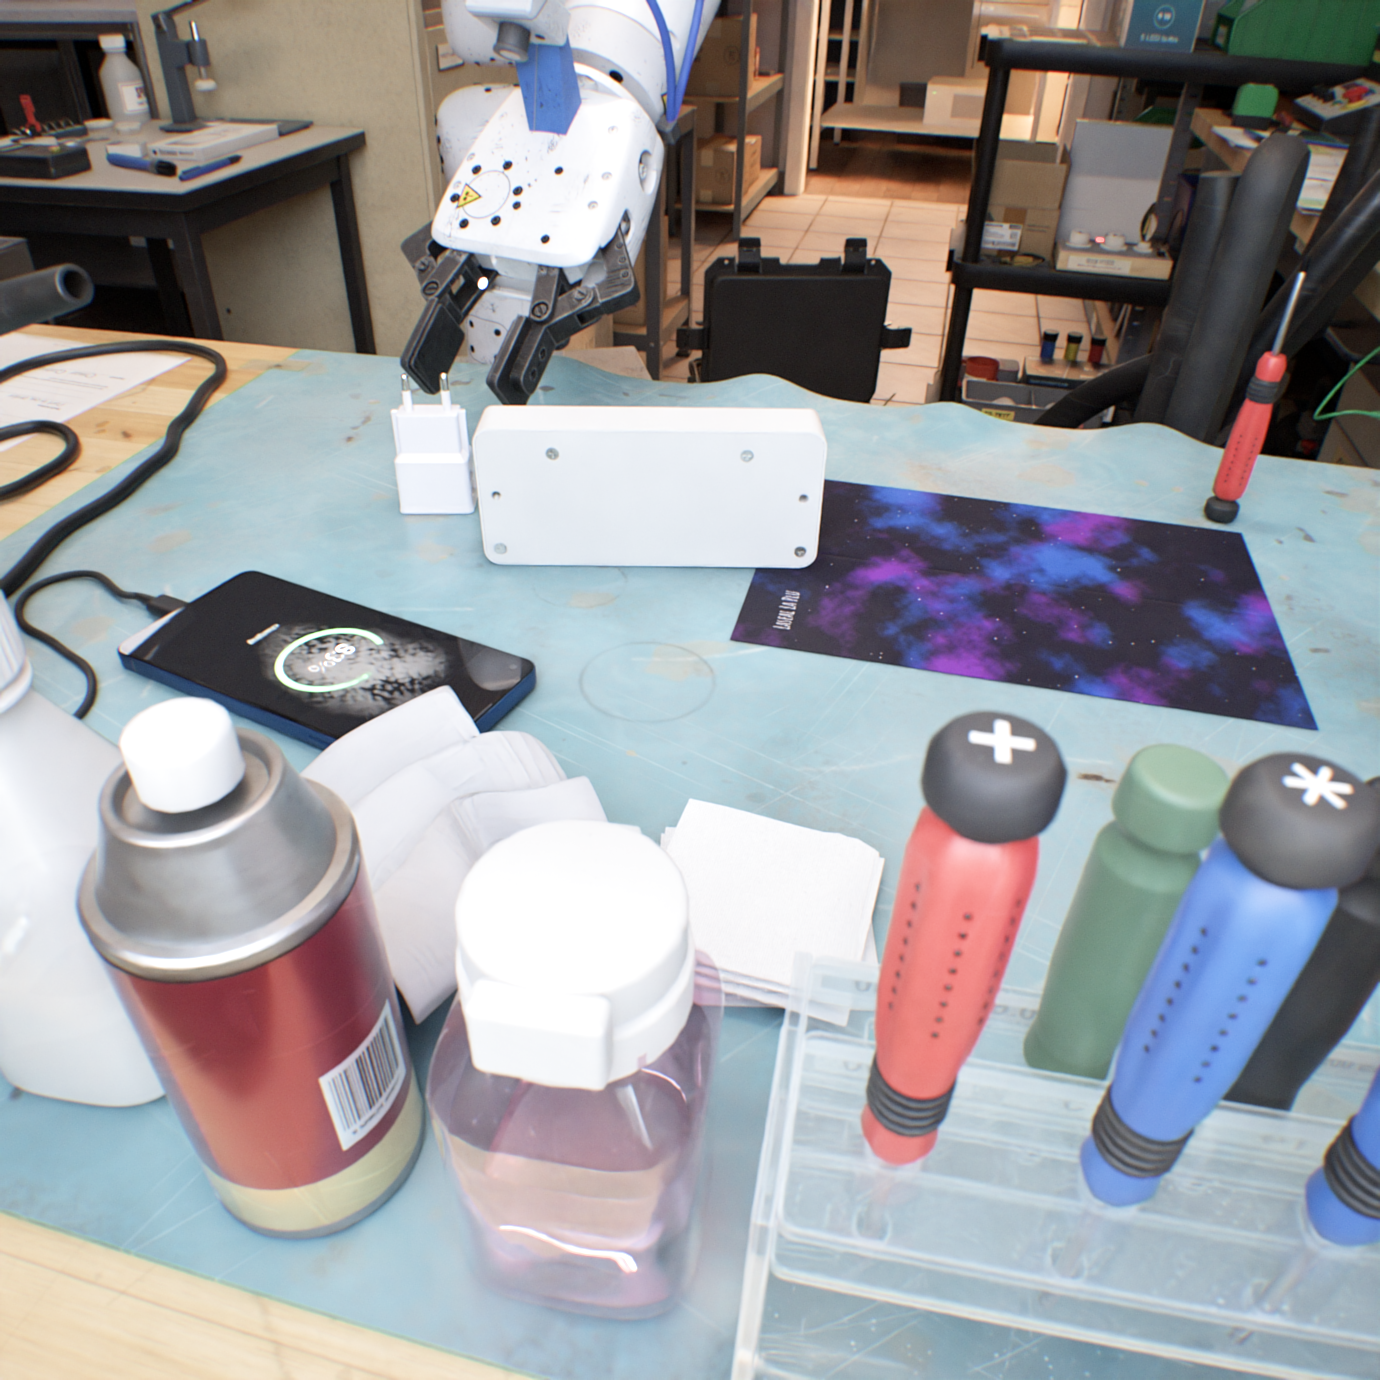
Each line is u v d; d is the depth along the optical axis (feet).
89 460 1.934
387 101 4.966
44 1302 0.762
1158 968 0.458
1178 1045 0.454
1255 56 6.424
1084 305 11.577
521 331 1.687
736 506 1.570
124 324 10.664
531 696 1.363
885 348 7.691
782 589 1.583
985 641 1.481
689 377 8.448
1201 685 1.406
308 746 1.274
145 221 4.088
